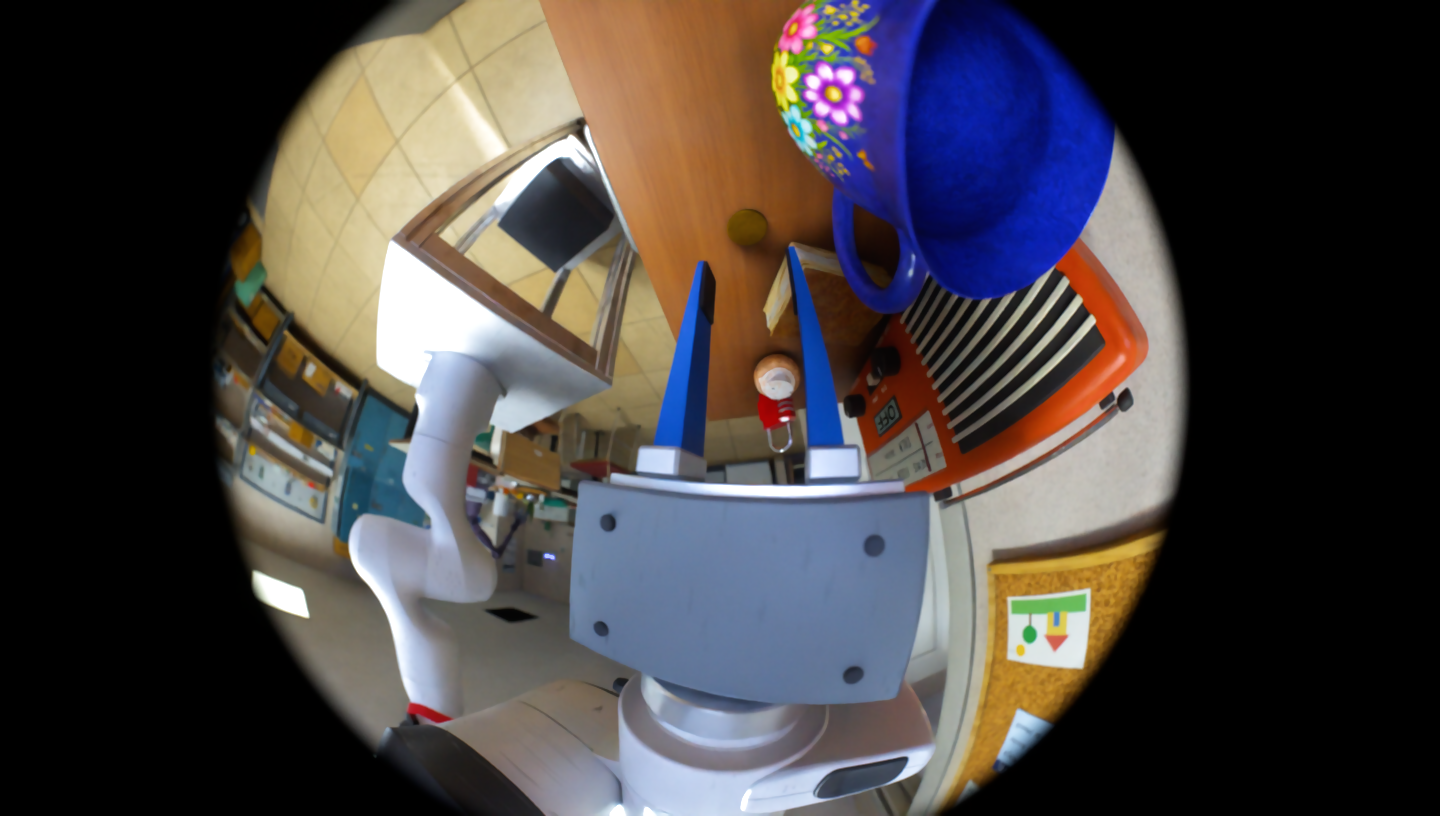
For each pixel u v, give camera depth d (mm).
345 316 884
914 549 52
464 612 1834
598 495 92
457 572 233
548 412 527
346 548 883
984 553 219
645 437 2836
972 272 56
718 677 54
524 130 542
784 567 64
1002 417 91
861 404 279
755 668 52
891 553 55
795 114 55
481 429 382
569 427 2576
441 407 304
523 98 443
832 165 60
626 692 66
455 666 150
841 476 77
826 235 161
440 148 463
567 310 1292
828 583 58
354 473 1242
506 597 3022
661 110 95
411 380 391
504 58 291
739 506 75
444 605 1750
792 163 121
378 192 447
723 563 70
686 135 108
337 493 1045
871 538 57
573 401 489
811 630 53
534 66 357
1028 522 149
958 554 272
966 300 110
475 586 247
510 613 2362
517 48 278
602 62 67
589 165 607
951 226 68
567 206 627
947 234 66
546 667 1326
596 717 72
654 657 62
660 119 99
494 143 543
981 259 55
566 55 59
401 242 168
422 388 298
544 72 387
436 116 350
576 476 2604
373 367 1440
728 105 93
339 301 763
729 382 322
